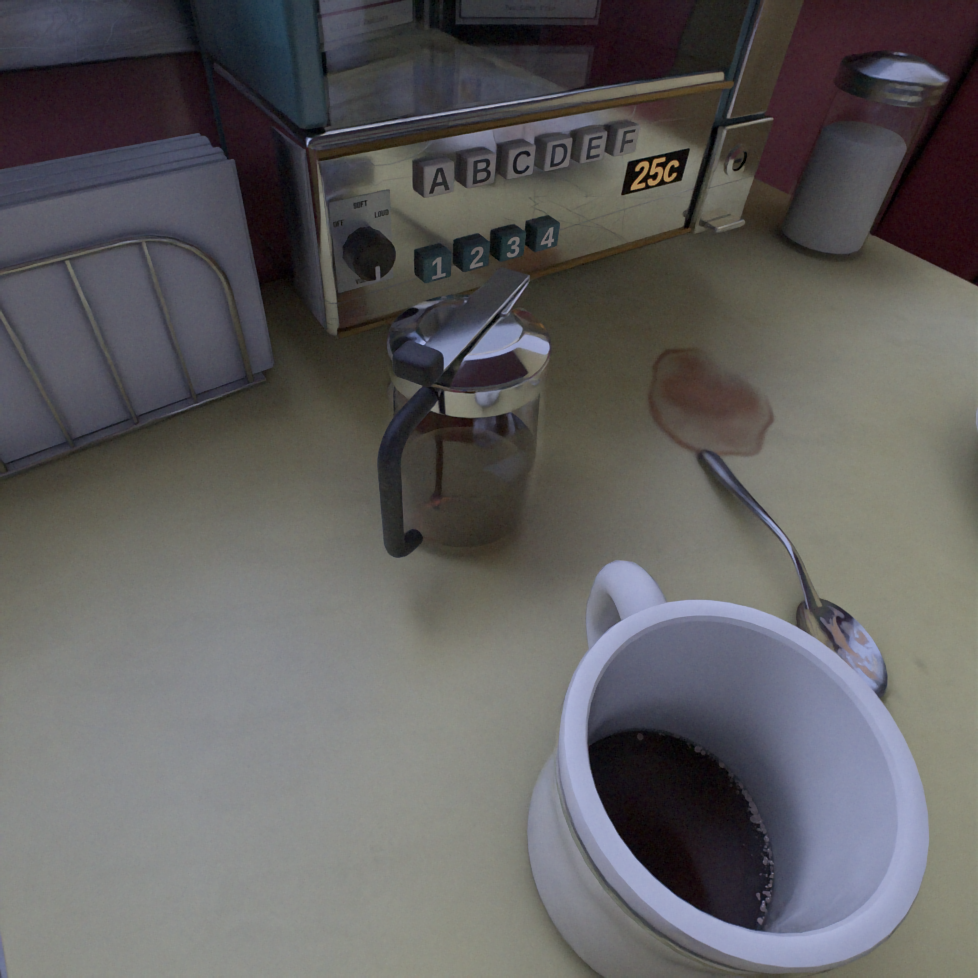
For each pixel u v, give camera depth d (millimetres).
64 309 303
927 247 885
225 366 376
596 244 402
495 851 226
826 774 185
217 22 301
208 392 379
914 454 379
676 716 230
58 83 335
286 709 257
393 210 308
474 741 252
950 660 287
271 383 393
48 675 261
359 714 257
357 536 318
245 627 281
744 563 318
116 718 251
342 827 229
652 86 349
